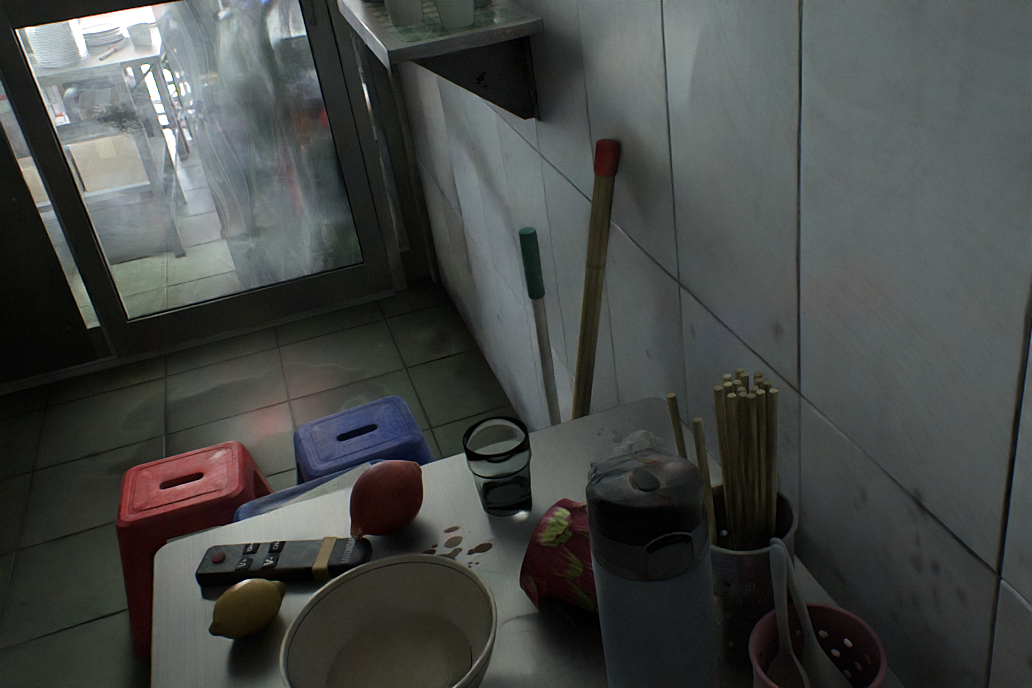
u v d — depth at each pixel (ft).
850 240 2.472
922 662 2.700
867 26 2.189
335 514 3.500
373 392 8.283
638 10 3.363
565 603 2.991
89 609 6.488
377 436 6.206
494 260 6.949
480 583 2.793
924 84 2.057
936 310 2.216
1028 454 2.054
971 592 2.387
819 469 2.969
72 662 6.107
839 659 2.549
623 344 4.522
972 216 2.022
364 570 2.916
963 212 2.045
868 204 2.358
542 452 3.645
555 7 4.202
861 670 2.499
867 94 2.251
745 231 3.015
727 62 2.849
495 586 3.090
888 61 2.150
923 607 2.616
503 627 2.943
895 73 2.138
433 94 7.519
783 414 3.104
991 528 2.241
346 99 8.907
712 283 3.357
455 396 8.062
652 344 4.129
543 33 4.456
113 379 9.065
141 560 5.860
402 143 9.384
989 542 2.262
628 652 2.242
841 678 2.440
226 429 8.099
